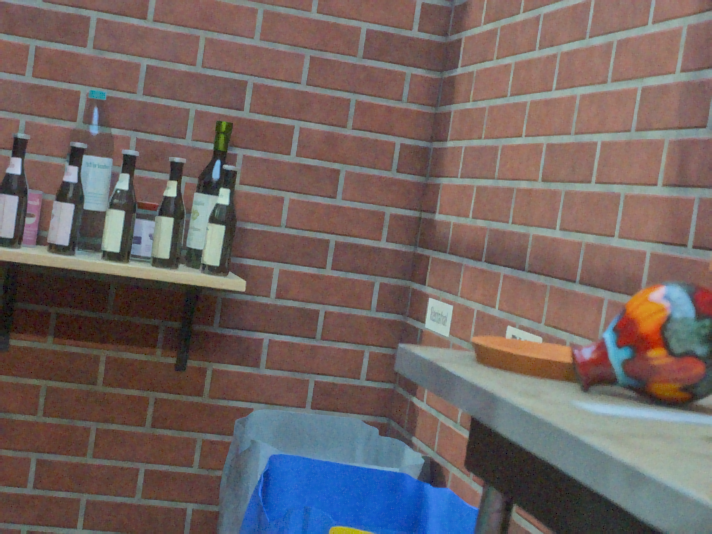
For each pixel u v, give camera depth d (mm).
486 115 2490
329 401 2832
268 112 2748
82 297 2693
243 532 2222
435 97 2828
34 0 2622
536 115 2232
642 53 1857
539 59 2254
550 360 1109
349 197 2804
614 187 1890
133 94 2682
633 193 1826
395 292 2845
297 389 2813
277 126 2755
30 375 2683
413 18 2802
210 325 2759
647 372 1030
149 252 2605
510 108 2364
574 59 2100
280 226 2775
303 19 2749
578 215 2003
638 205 1806
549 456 860
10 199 2429
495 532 1170
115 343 2717
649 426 912
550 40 2215
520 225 2238
